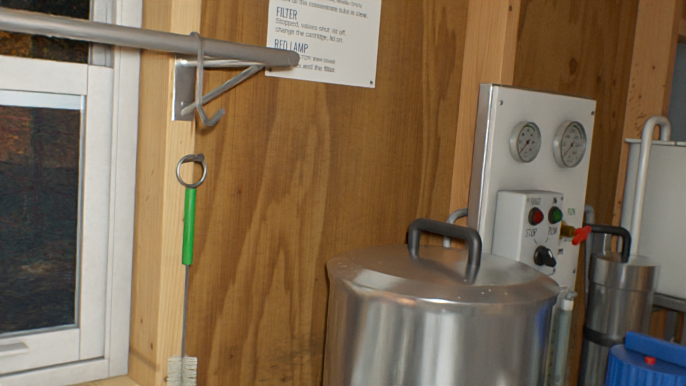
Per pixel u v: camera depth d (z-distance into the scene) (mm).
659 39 1604
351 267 805
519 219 1075
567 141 1205
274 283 1048
